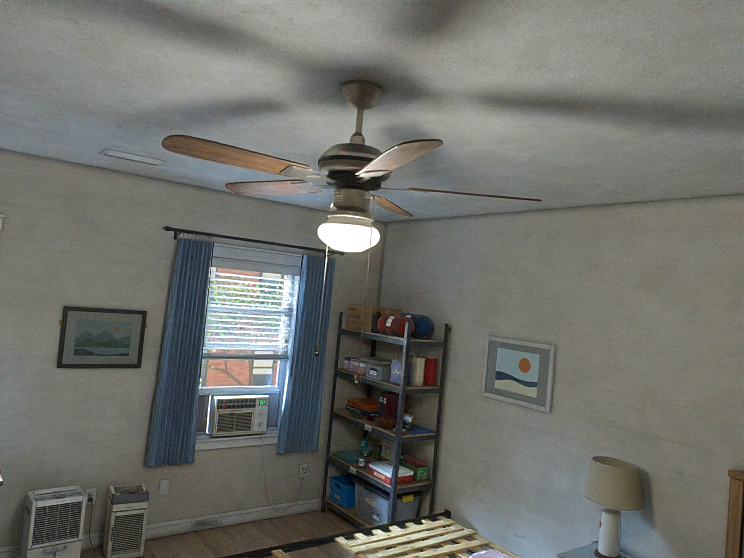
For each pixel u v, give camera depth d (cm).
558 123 223.9
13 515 386.1
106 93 238.9
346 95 202.5
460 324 472.0
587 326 379.1
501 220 447.5
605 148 251.2
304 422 503.3
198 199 455.4
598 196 352.1
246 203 479.4
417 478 469.6
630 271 358.9
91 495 409.9
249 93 222.4
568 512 377.1
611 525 329.3
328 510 529.3
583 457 372.3
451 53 170.2
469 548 388.7
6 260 380.3
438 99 209.8
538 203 392.9
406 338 452.2
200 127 278.3
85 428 411.0
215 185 441.5
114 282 420.1
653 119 209.8
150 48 187.4
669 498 327.1
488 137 251.0
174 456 437.5
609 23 144.5
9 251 381.1
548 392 395.3
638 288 353.7
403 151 150.5
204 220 458.7
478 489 439.9
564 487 381.2
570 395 384.3
